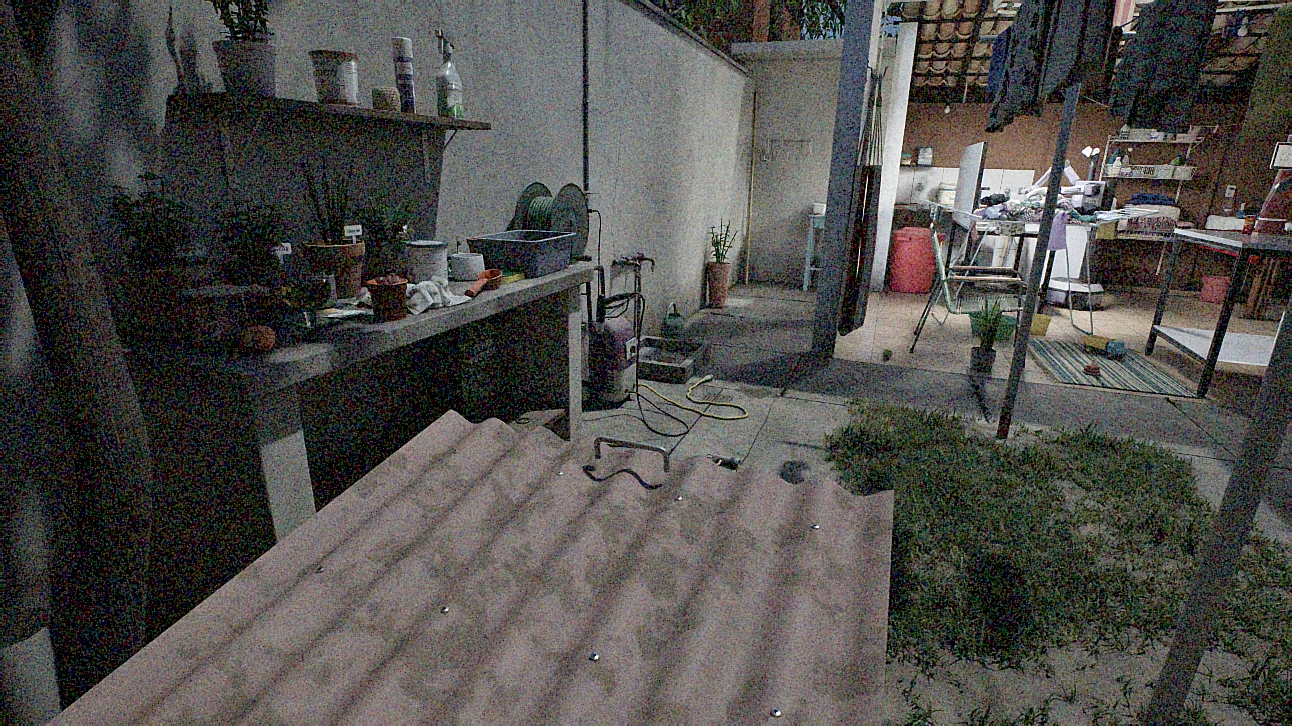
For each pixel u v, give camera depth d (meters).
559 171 2.968
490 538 0.890
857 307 4.025
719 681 0.674
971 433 3.041
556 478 0.987
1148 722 1.218
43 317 0.796
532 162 2.738
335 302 1.539
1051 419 3.245
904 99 6.079
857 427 2.972
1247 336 4.149
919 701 1.478
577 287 2.248
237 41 1.317
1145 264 6.952
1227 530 1.068
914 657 1.615
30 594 1.217
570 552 0.836
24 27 0.759
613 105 3.419
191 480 1.236
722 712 0.646
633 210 3.879
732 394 3.497
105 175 1.249
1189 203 6.655
